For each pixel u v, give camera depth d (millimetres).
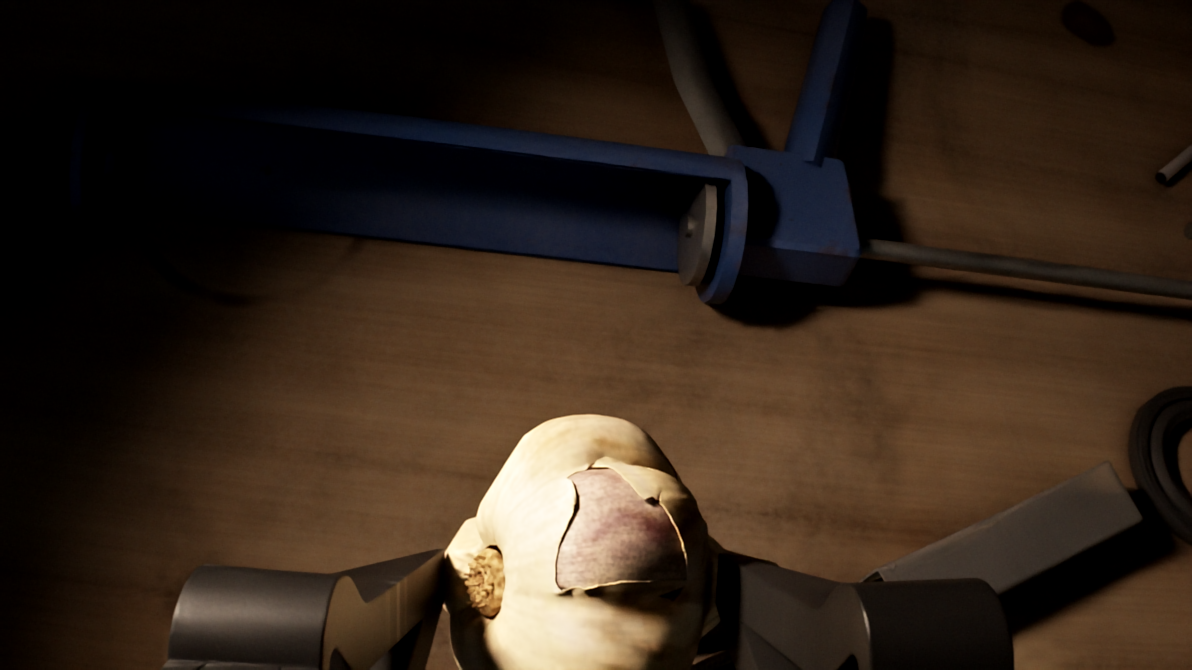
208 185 417
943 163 498
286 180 422
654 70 492
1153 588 412
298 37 465
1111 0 581
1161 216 509
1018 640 392
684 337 428
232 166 418
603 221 440
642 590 184
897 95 513
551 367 412
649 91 485
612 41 496
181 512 360
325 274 413
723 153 440
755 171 427
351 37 470
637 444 203
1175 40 576
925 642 137
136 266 400
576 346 418
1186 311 483
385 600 164
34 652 330
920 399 434
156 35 452
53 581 342
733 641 198
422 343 407
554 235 436
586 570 181
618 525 183
